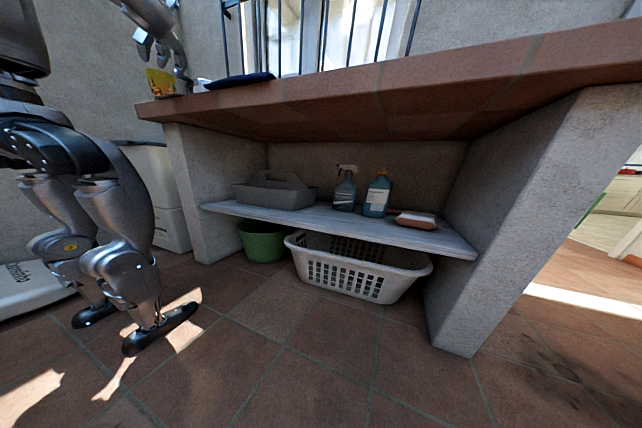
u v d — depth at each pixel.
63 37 0.719
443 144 0.743
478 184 0.531
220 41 0.969
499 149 0.467
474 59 0.265
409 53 0.687
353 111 0.438
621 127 0.269
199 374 0.440
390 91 0.322
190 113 0.530
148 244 0.447
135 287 0.436
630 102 0.258
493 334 0.598
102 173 0.376
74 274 0.495
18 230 0.738
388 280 0.622
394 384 0.441
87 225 0.498
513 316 0.682
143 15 0.327
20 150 0.289
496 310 0.433
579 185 0.307
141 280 0.445
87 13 0.753
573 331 0.627
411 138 0.721
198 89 0.675
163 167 0.829
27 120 0.307
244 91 0.431
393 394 0.421
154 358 0.471
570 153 0.298
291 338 0.546
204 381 0.427
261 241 0.883
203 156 0.756
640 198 2.945
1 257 0.720
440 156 0.762
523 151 0.369
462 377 0.464
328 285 0.765
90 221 0.502
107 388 0.404
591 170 0.296
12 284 0.585
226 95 0.455
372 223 0.629
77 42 0.750
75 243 0.477
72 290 0.641
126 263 0.410
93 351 0.480
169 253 1.020
